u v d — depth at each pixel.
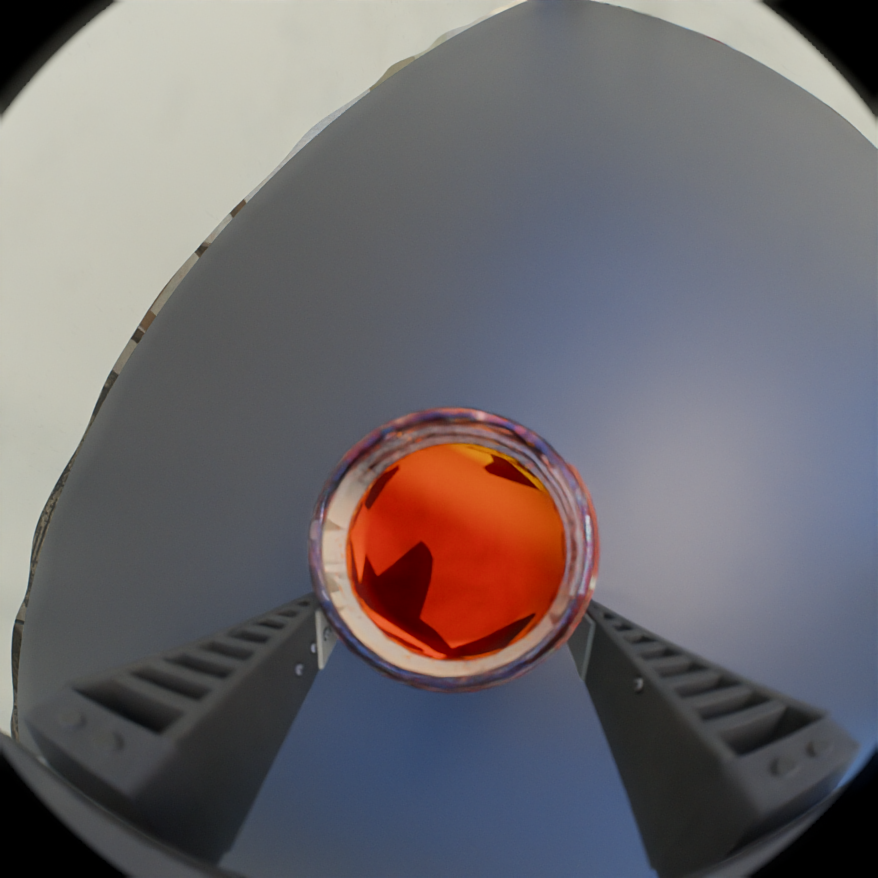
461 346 0.199
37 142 0.099
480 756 0.139
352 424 0.193
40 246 0.141
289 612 0.092
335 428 0.193
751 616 0.141
